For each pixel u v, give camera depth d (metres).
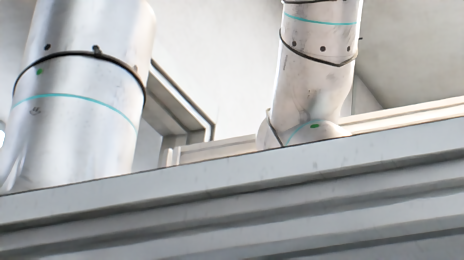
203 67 3.208
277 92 1.811
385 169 1.023
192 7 3.217
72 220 1.120
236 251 1.039
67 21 1.312
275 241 1.024
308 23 1.765
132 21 1.338
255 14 3.539
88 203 1.108
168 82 3.035
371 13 3.876
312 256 1.041
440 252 1.133
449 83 4.154
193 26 3.202
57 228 1.119
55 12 1.324
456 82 4.147
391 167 1.020
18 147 1.234
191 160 2.787
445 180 0.995
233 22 3.407
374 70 4.116
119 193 1.101
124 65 1.303
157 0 3.064
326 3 1.758
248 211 1.052
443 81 4.147
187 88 3.085
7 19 3.995
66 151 1.224
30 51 1.313
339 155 1.034
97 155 1.238
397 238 1.019
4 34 4.060
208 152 2.780
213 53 3.271
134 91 1.311
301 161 1.045
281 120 1.814
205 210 1.068
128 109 1.294
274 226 1.032
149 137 4.517
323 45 1.769
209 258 1.052
